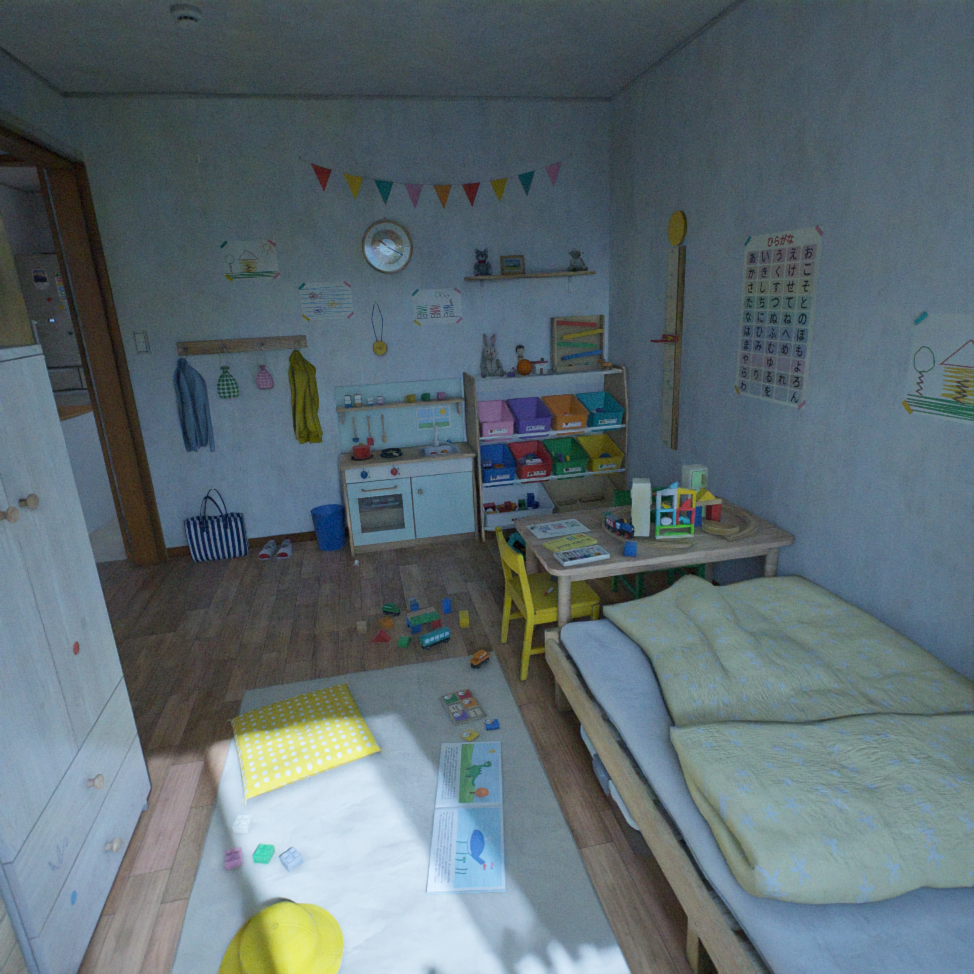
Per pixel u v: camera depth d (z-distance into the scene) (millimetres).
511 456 3756
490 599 3046
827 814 1159
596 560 2216
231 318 3466
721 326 2728
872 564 2040
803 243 2190
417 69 2961
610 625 2110
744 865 1137
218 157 3243
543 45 2746
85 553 1605
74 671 1483
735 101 2474
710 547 2279
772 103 2271
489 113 3446
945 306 1697
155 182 3217
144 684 2495
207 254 3355
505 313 3765
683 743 1365
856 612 1986
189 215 3288
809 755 1302
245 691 2407
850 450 2081
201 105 3166
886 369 1906
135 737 1793
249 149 3261
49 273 5000
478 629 2780
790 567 2444
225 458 3666
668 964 1374
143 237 3273
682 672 1706
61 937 1309
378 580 3310
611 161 3628
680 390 3131
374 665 2547
